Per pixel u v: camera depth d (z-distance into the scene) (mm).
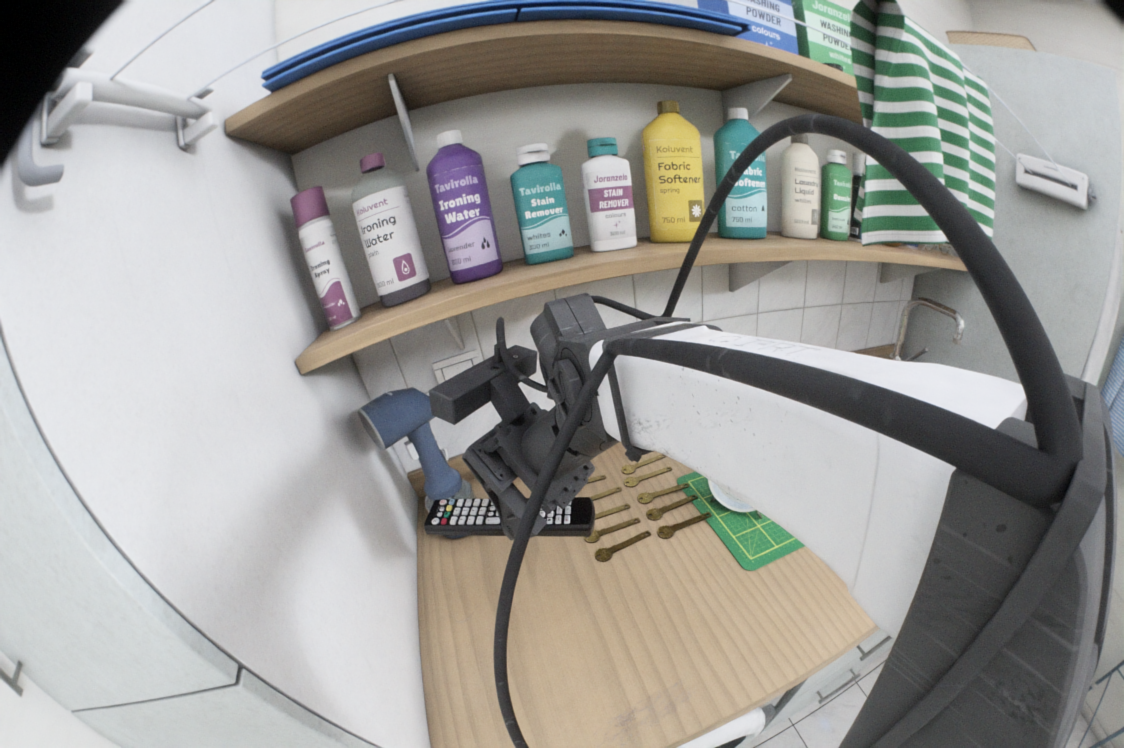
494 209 511
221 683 154
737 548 587
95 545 76
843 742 83
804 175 497
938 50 114
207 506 181
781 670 435
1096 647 51
